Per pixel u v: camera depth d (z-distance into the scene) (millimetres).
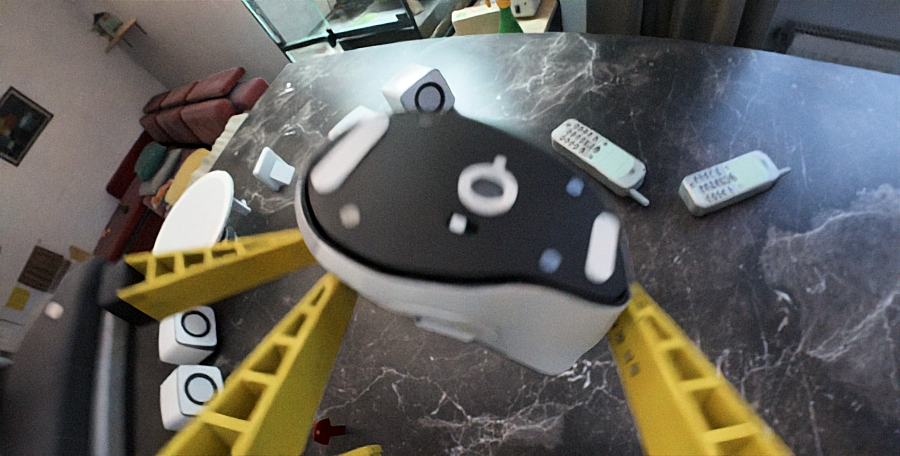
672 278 307
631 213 355
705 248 306
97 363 84
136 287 96
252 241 112
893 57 429
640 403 75
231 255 108
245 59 1873
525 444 286
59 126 1965
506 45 573
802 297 241
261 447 57
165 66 2329
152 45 2044
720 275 288
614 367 291
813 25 538
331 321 99
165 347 417
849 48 484
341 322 107
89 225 2394
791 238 269
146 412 475
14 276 1802
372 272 80
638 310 85
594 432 270
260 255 112
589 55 493
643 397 74
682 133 374
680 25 572
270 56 1765
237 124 1518
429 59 632
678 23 570
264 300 486
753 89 360
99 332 91
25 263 1881
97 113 2246
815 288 238
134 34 1955
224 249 111
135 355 107
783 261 264
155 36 1902
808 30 536
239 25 1558
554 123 450
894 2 393
